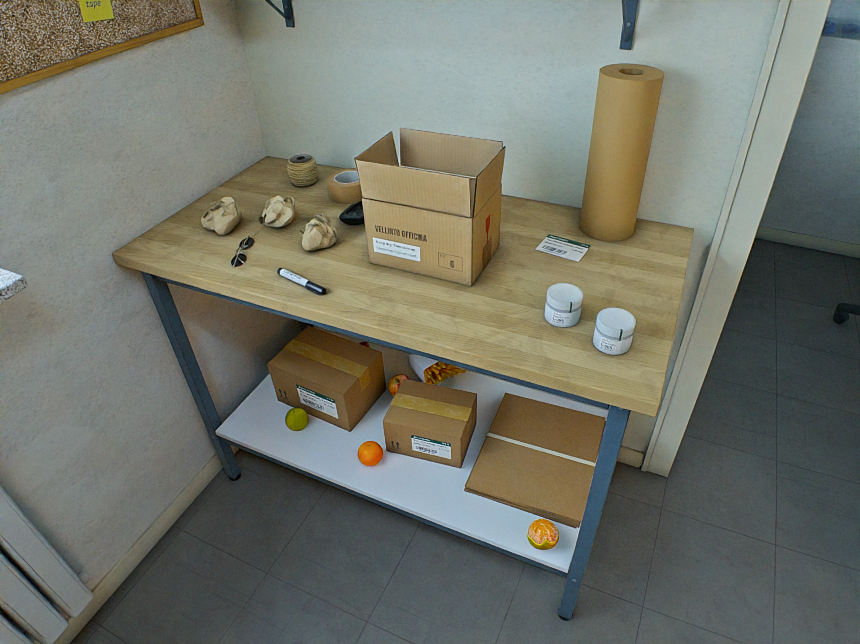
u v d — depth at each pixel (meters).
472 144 1.156
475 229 1.089
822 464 1.816
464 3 1.246
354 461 1.601
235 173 1.654
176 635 1.477
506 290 1.142
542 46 1.230
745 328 2.365
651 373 0.945
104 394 1.413
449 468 1.570
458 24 1.279
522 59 1.265
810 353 2.229
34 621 1.228
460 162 1.189
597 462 1.070
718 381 2.133
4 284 1.013
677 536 1.649
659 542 1.638
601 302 1.100
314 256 1.269
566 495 1.445
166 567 1.632
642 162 1.168
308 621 1.501
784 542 1.613
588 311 1.080
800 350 2.245
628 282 1.148
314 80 1.526
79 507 1.416
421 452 1.576
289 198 1.363
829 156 2.559
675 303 1.089
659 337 1.014
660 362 0.964
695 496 1.752
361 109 1.519
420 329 1.057
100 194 1.272
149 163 1.373
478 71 1.324
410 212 1.111
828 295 2.520
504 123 1.373
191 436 1.749
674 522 1.686
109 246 1.328
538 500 1.437
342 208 1.442
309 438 1.671
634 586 1.540
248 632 1.481
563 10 1.169
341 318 1.095
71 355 1.301
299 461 1.607
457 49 1.314
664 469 1.796
